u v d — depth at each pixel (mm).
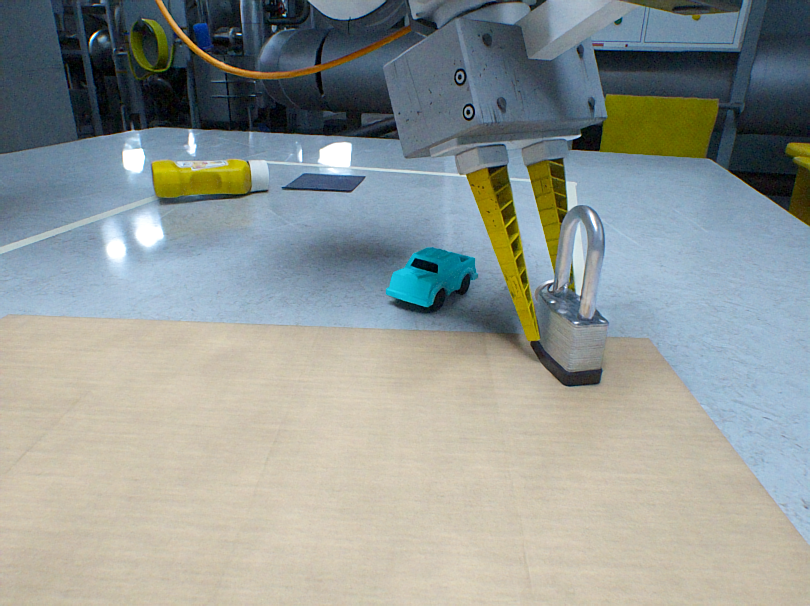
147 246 546
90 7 7981
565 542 215
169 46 5588
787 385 330
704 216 690
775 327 403
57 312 405
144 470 248
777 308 434
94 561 203
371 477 247
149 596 190
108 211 662
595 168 979
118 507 227
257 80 5643
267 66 2862
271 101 7034
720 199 779
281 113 7761
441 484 244
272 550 209
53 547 208
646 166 1010
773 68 2127
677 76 2226
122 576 197
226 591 193
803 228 649
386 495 237
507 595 193
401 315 411
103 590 192
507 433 278
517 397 308
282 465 253
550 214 355
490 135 311
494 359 346
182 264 501
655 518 227
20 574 197
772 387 328
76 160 971
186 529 218
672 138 2062
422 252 429
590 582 199
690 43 2033
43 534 214
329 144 1177
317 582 197
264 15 6628
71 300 425
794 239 607
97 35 6664
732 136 2115
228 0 8142
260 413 290
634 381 325
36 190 758
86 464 251
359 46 2590
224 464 253
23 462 251
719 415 301
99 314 403
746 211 719
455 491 240
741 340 383
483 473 251
